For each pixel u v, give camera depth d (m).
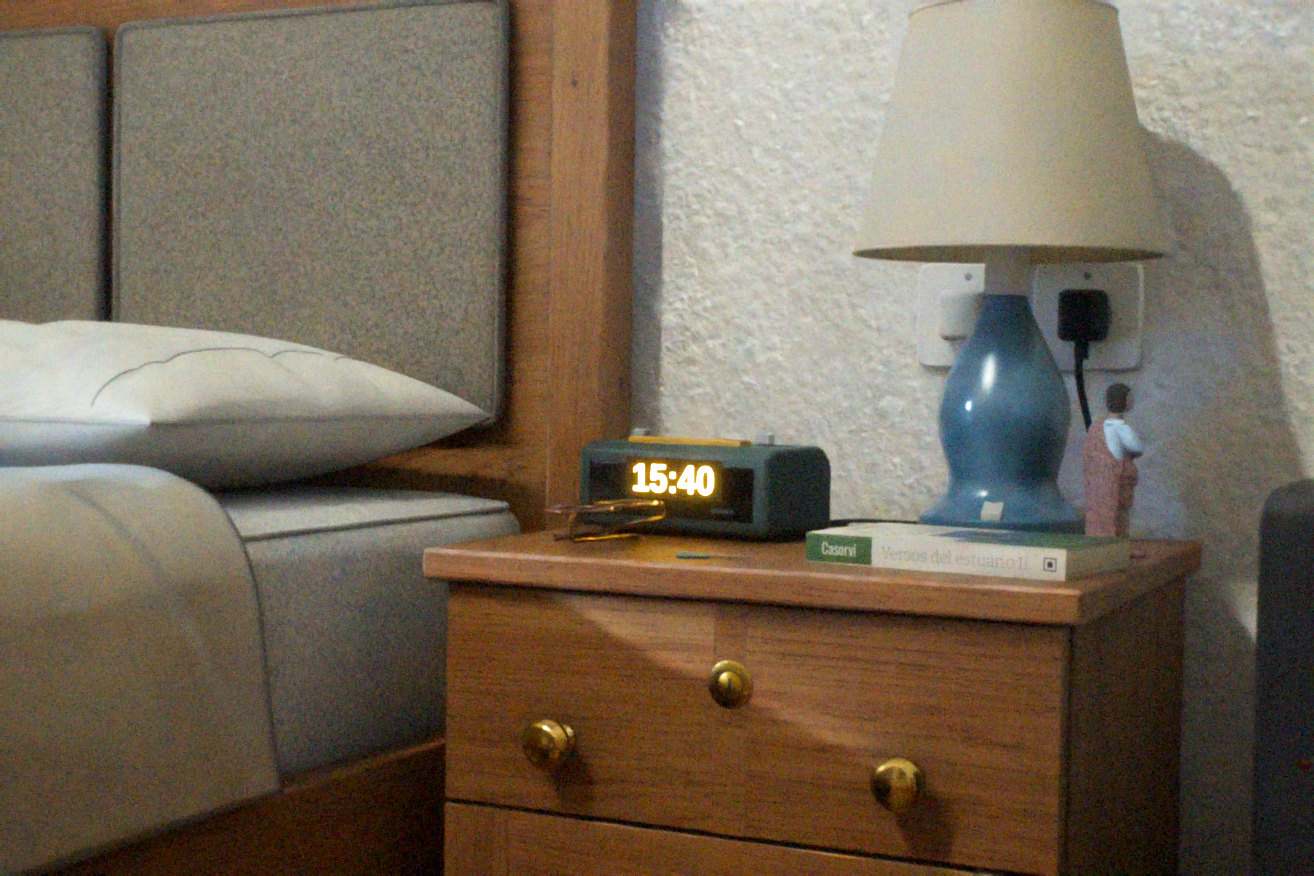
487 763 1.305
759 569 1.203
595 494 1.455
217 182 1.755
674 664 1.241
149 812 1.086
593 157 1.607
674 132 1.659
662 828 1.255
